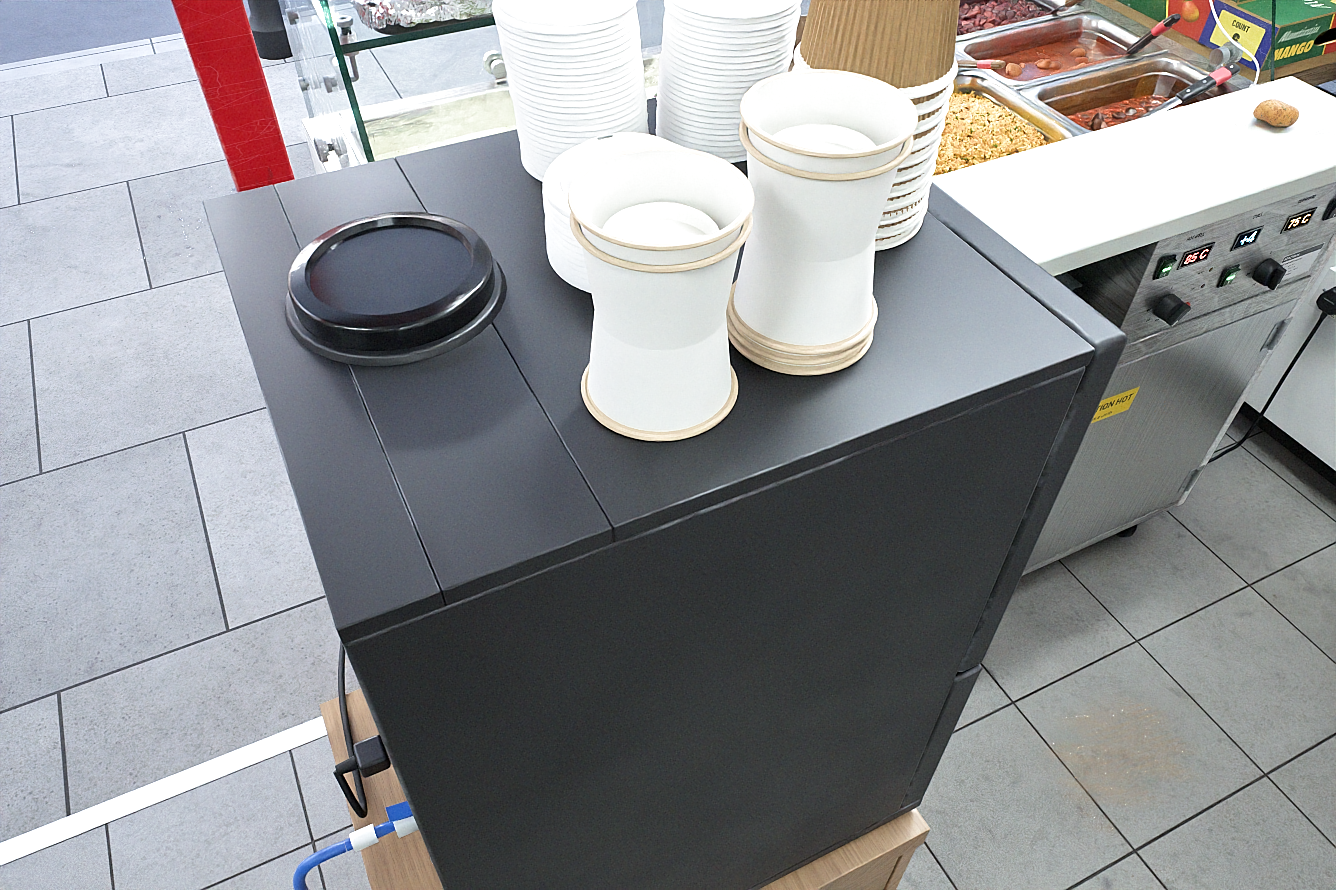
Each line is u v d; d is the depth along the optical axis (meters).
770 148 0.438
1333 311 1.877
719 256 0.412
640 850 0.718
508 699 0.501
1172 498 1.944
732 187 0.442
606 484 0.462
